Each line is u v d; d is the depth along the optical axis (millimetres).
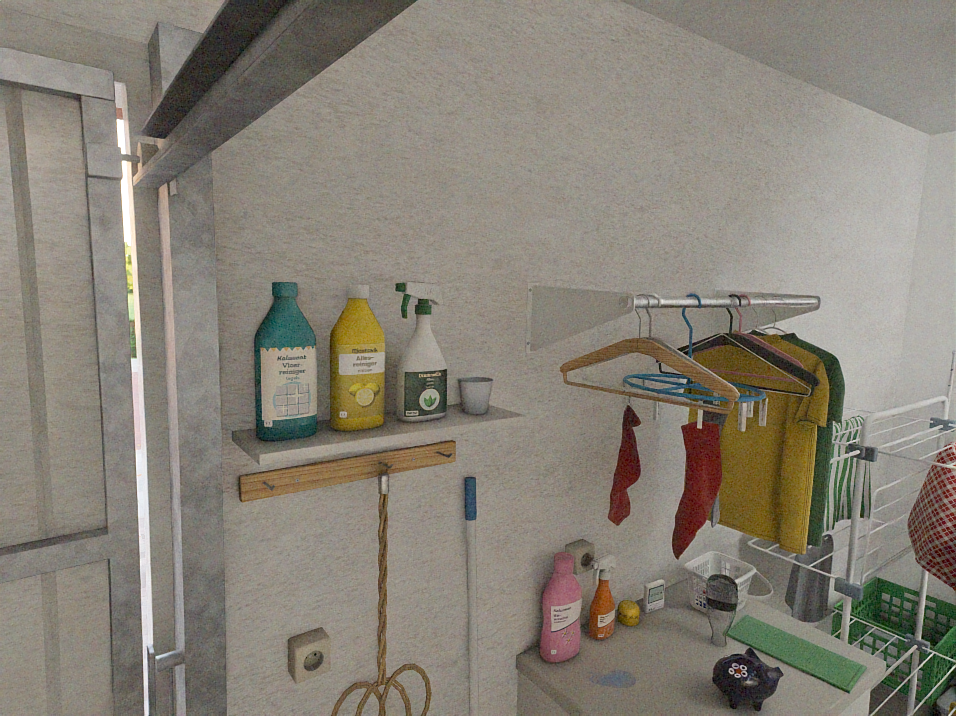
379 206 1145
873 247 2472
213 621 945
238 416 1036
